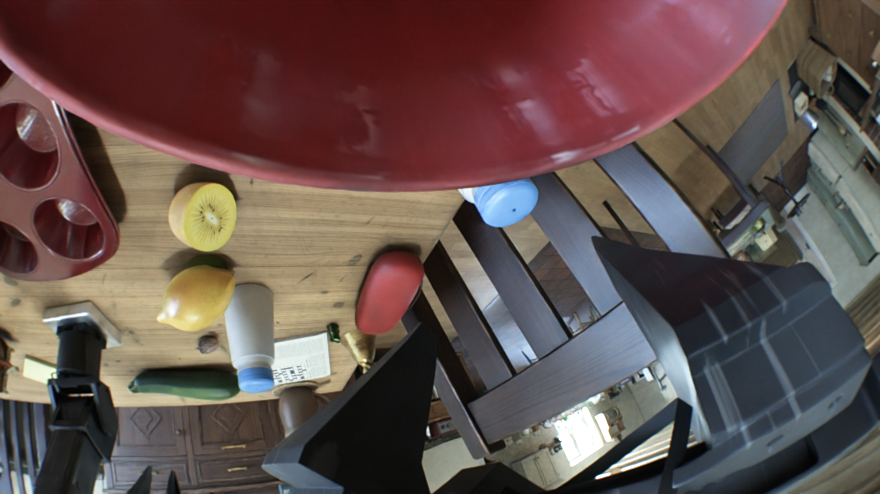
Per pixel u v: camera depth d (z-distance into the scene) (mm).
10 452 354
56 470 143
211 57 78
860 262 2927
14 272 150
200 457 1495
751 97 1521
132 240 235
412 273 372
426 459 2558
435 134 117
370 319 428
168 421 1524
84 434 199
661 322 52
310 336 480
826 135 2131
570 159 120
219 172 228
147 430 1419
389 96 117
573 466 6086
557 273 2663
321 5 118
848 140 1619
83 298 252
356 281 414
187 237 203
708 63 103
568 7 133
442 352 511
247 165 78
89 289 248
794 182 3701
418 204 340
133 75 56
